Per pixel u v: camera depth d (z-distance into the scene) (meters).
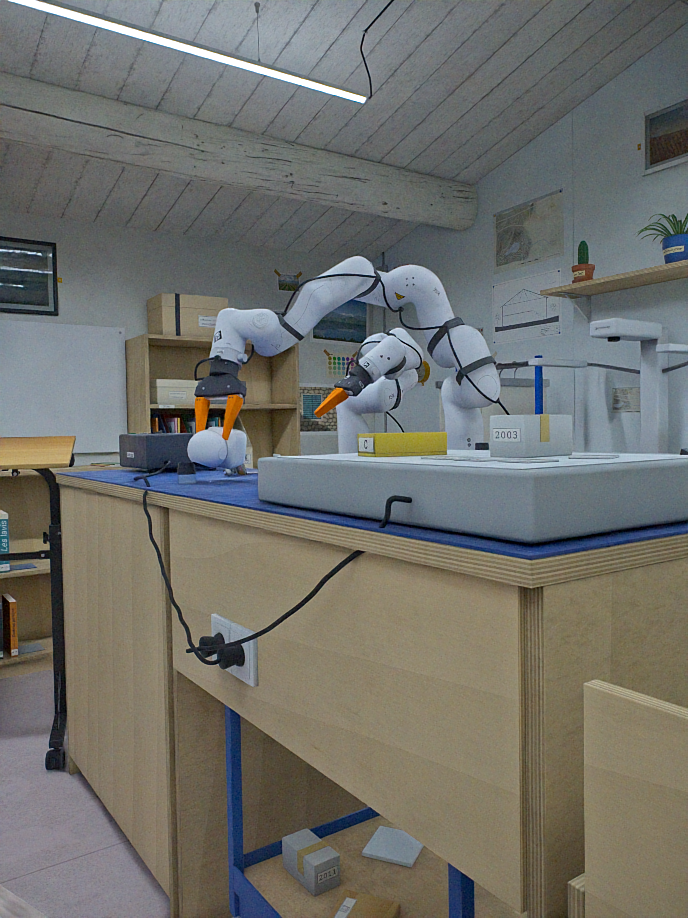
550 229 3.281
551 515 0.708
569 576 0.686
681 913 0.546
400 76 2.776
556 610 0.681
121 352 3.528
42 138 2.530
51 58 2.418
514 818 0.699
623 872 0.587
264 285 3.984
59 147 2.591
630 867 0.581
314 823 1.632
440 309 1.739
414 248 4.063
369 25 2.486
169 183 3.242
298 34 2.483
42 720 2.580
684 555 0.794
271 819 1.569
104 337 3.481
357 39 2.549
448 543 0.746
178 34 2.401
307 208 3.647
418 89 2.868
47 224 3.351
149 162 2.757
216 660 1.132
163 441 2.013
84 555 1.950
